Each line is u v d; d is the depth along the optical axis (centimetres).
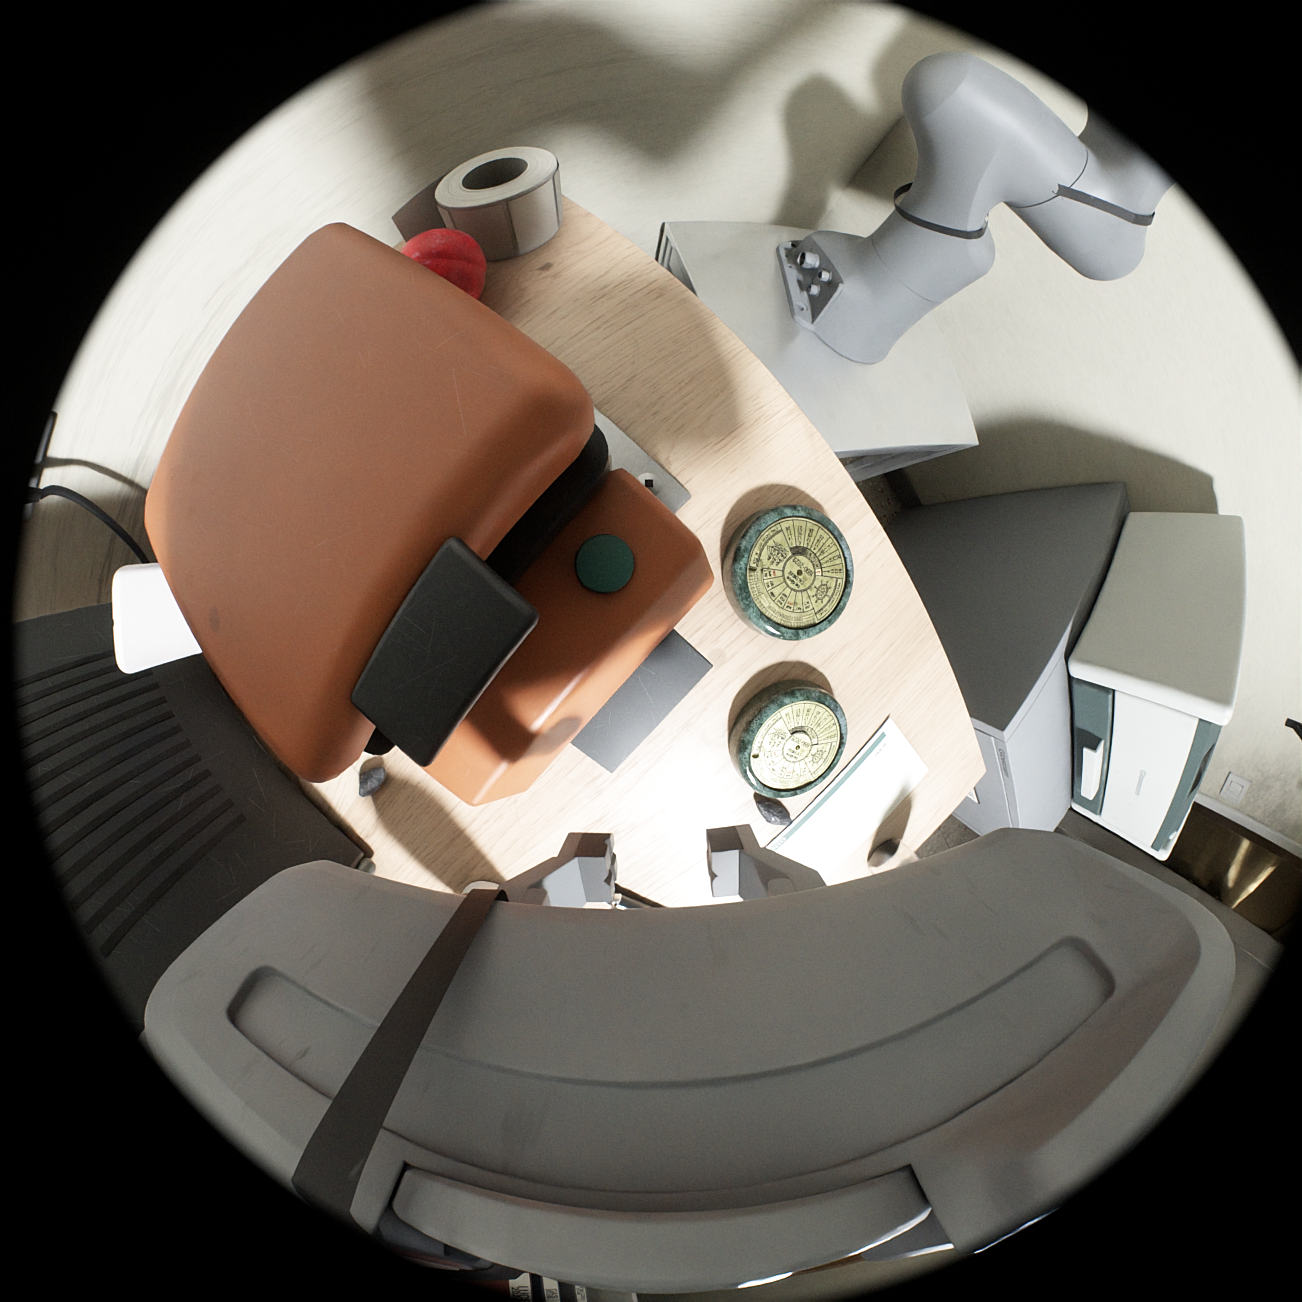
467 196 7.5
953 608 52.8
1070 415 35.6
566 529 9.9
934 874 5.7
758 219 35.9
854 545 20.3
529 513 8.5
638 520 10.2
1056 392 35.2
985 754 37.9
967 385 52.0
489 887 19.5
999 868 5.1
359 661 5.6
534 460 6.0
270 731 5.1
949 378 38.4
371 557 5.2
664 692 16.4
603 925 5.4
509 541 8.5
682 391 16.9
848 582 18.7
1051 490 48.9
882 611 21.5
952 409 39.5
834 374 35.8
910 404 38.2
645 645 12.8
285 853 11.7
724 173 22.6
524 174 7.7
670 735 20.4
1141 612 23.5
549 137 9.9
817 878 7.4
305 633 5.1
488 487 5.7
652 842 21.7
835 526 18.0
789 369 34.9
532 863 20.6
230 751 11.7
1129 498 33.2
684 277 31.9
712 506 18.4
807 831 23.8
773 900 6.1
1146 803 22.5
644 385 16.4
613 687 13.3
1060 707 34.2
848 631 21.3
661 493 17.4
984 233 11.3
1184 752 15.1
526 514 8.5
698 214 30.1
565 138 10.7
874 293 24.6
